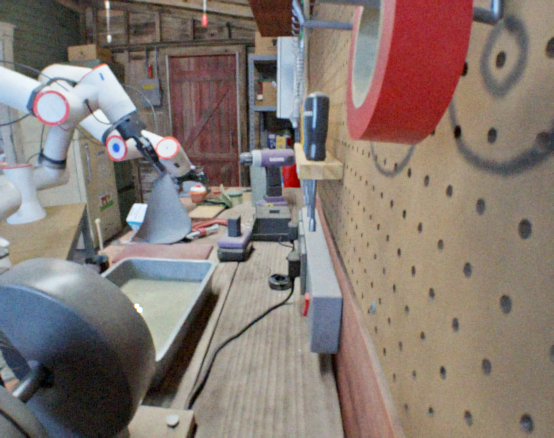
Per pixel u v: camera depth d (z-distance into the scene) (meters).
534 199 0.085
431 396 0.144
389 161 0.224
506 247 0.097
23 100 0.653
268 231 0.935
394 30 0.071
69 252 0.912
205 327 0.552
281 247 0.904
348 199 0.376
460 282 0.126
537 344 0.080
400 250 0.198
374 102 0.084
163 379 0.424
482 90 0.110
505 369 0.093
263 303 0.627
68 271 0.263
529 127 0.086
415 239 0.175
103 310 0.252
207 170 4.067
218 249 0.809
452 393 0.125
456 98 0.129
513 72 0.092
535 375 0.079
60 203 2.971
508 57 0.094
